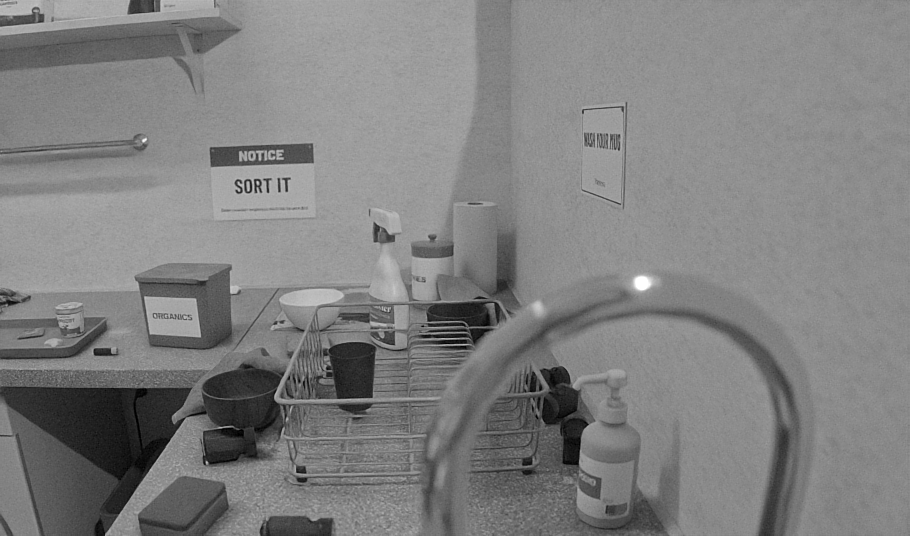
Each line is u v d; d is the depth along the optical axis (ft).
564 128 3.727
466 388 0.956
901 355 1.107
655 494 2.390
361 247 5.752
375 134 5.540
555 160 3.985
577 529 2.218
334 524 2.111
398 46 5.385
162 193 5.496
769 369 0.997
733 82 1.735
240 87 5.352
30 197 5.390
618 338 2.863
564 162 3.760
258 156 5.491
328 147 5.532
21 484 4.089
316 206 5.639
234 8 5.193
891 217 1.129
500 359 0.945
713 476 1.914
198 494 2.235
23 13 4.556
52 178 5.372
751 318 0.964
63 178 5.382
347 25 5.310
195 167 5.472
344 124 5.499
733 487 1.781
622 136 2.701
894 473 1.113
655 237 2.397
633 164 2.605
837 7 1.240
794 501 1.053
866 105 1.181
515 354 0.943
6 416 3.955
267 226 5.642
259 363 3.198
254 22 5.236
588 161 3.235
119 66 5.211
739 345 0.994
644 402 2.538
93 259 5.572
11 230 5.440
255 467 2.647
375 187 5.643
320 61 5.360
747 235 1.708
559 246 3.956
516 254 5.520
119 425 5.778
